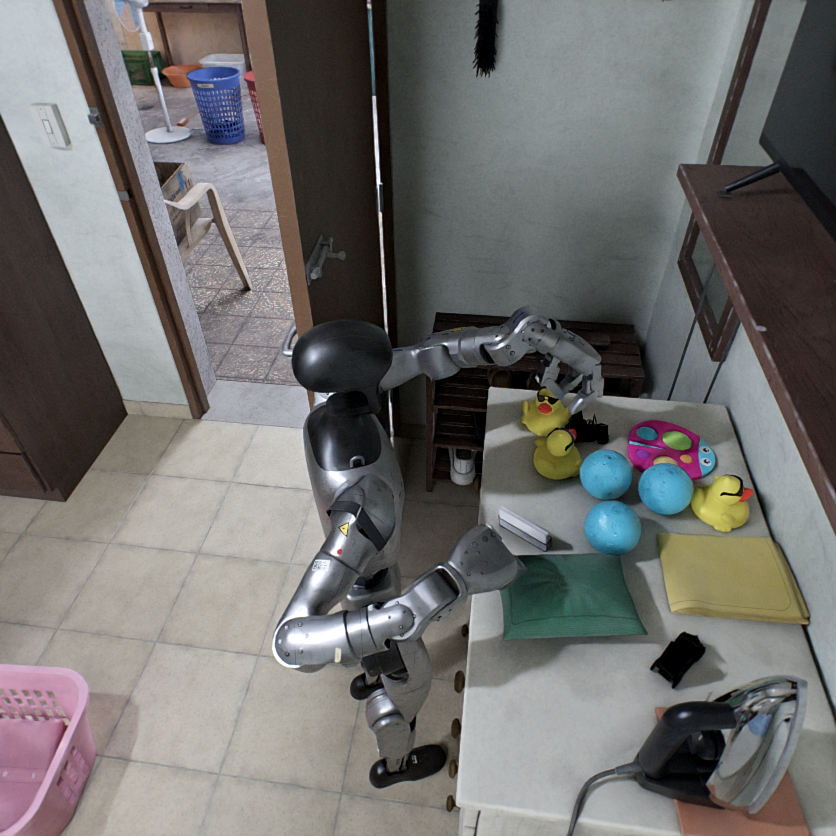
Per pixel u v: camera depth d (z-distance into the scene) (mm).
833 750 817
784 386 590
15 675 1593
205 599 2036
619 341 2008
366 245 1754
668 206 1806
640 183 1774
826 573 918
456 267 2031
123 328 2400
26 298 2062
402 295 2129
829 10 752
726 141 1435
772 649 921
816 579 944
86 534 2237
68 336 2282
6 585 2085
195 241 3012
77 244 2173
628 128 1683
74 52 1749
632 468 1191
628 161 1739
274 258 3733
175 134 5301
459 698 1787
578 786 790
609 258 1937
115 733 1730
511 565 836
